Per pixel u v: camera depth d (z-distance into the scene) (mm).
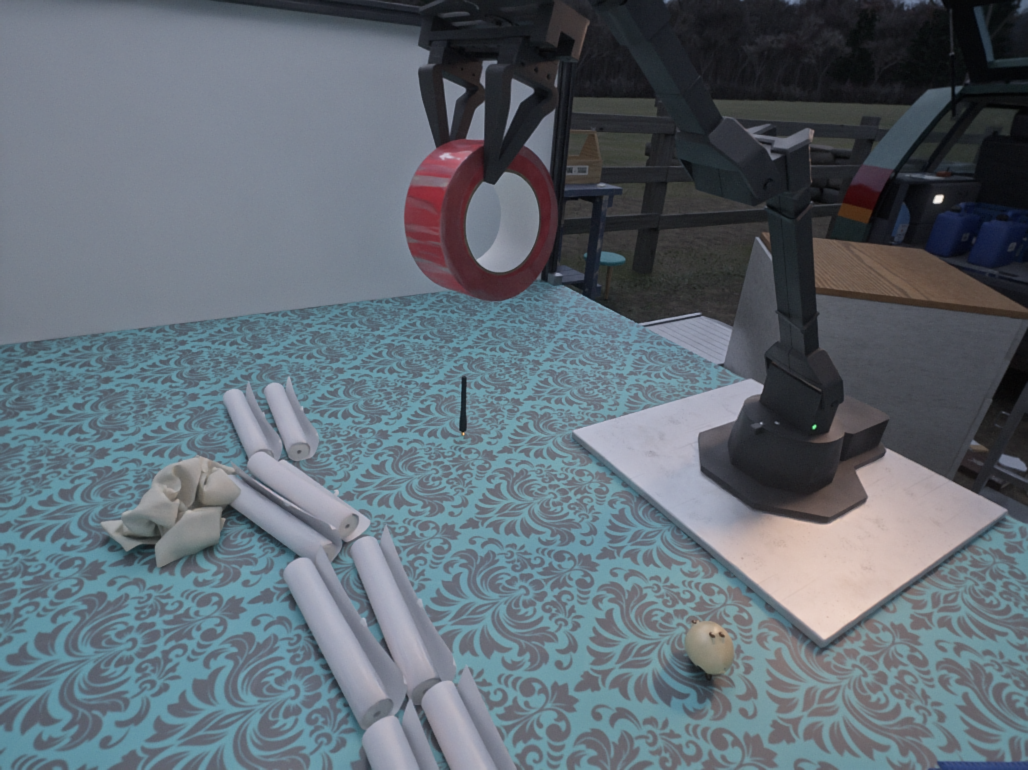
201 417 808
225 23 942
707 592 580
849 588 581
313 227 1150
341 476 709
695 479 732
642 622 541
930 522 685
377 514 652
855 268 1882
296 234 1139
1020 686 506
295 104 1044
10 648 475
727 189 535
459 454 768
